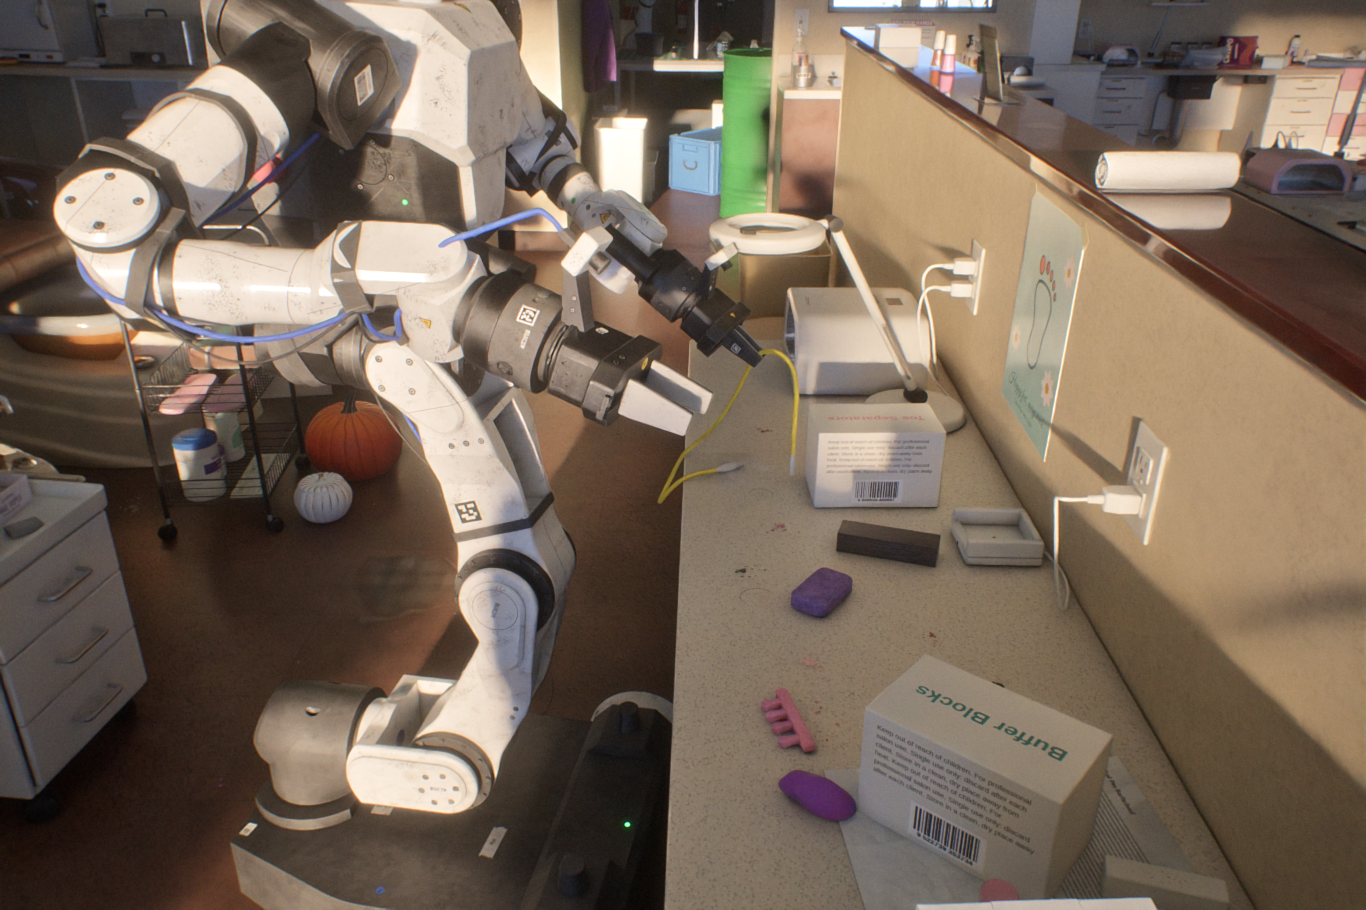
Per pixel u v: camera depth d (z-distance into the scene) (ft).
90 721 6.634
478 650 5.013
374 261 2.947
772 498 5.257
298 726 5.551
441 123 3.894
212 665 7.817
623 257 5.114
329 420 10.245
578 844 5.452
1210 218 3.785
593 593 8.694
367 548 9.325
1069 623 4.314
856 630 4.246
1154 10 22.562
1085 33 22.634
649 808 5.720
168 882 6.032
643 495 10.262
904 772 3.173
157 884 6.019
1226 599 3.247
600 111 22.019
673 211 21.327
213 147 3.184
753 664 4.036
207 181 3.185
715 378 6.728
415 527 9.664
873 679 3.965
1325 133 23.404
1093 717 3.793
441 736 5.386
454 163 4.061
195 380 9.596
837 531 4.964
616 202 5.284
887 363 6.365
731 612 4.349
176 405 9.080
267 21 3.395
